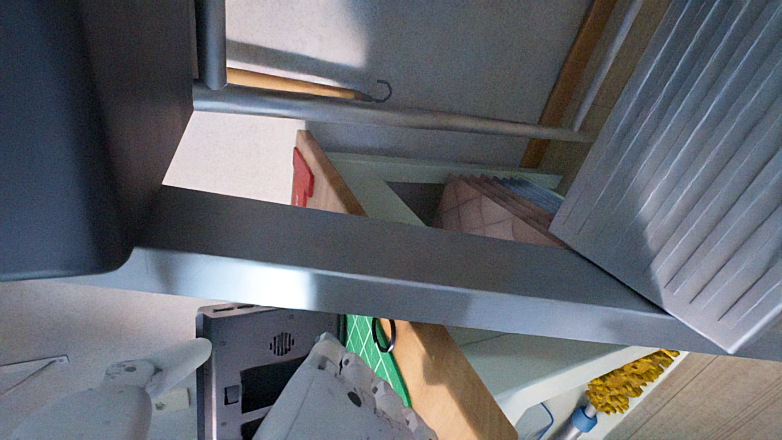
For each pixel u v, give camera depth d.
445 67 0.644
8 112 0.056
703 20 0.116
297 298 0.110
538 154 0.877
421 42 0.597
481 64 0.674
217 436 0.248
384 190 0.472
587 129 0.780
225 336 0.244
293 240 0.117
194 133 0.521
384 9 0.542
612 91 0.728
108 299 0.605
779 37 0.101
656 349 0.327
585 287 0.134
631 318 0.127
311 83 0.514
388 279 0.110
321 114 0.267
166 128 0.127
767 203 0.103
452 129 0.375
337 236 0.127
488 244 0.150
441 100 0.679
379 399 0.147
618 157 0.142
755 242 0.105
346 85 0.581
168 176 0.538
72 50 0.057
